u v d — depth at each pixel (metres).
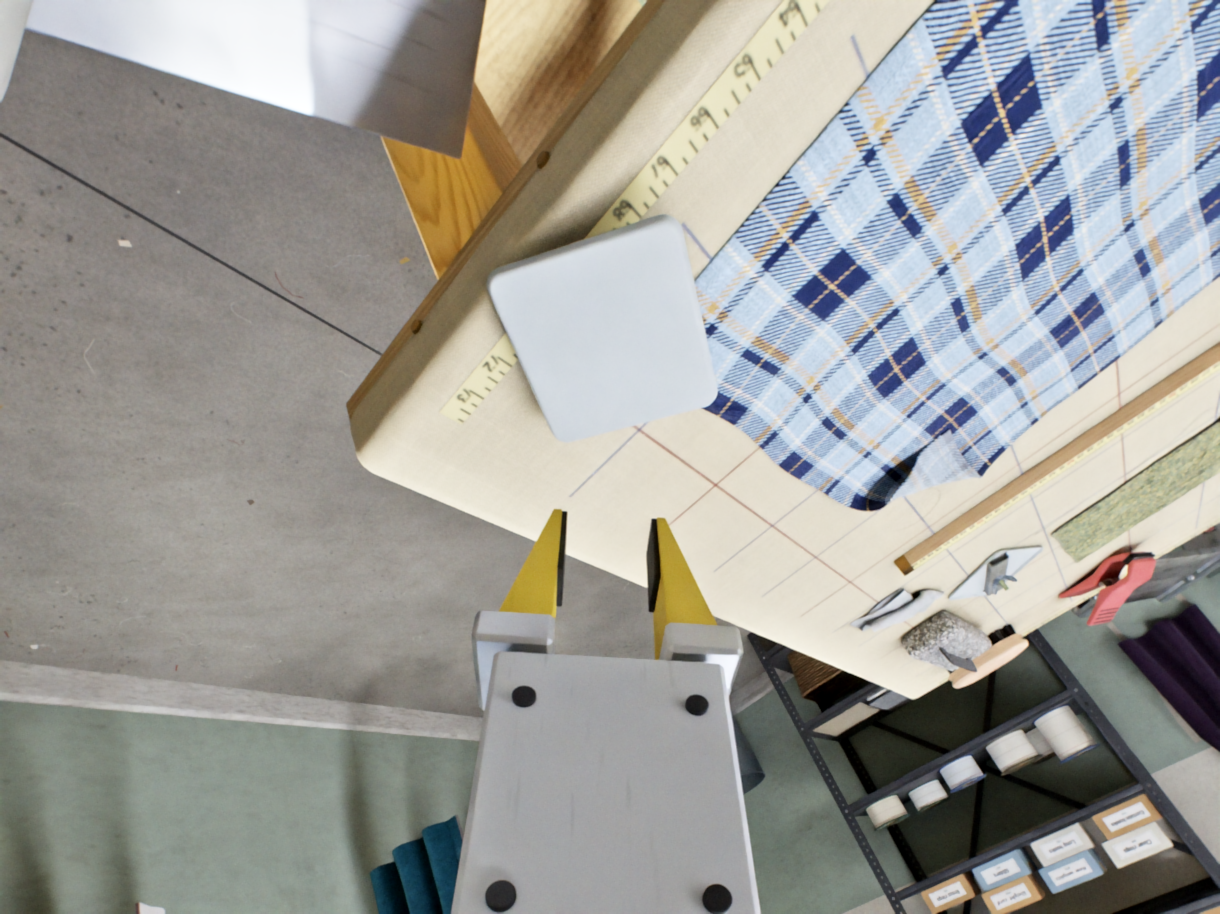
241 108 0.901
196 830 1.648
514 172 0.544
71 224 0.937
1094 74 0.360
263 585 1.633
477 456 0.424
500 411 0.402
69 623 1.514
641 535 0.556
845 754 2.985
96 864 1.460
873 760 2.966
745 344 0.427
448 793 2.310
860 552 0.726
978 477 0.637
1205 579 2.381
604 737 0.161
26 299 0.990
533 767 0.153
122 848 1.512
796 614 0.799
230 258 1.041
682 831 0.147
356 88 0.378
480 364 0.371
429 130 0.407
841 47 0.304
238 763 1.821
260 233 1.028
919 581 0.852
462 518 1.690
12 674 1.532
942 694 2.840
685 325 0.348
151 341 1.097
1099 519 0.885
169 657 1.722
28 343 1.037
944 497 0.692
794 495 0.589
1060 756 2.207
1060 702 2.173
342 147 0.976
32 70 0.805
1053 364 0.565
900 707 2.905
